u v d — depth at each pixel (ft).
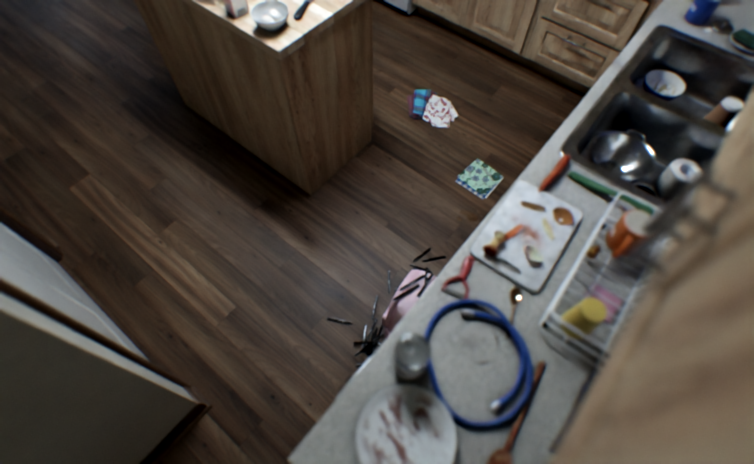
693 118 4.626
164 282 6.893
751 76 5.110
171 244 7.240
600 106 4.709
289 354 6.331
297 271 7.004
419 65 9.533
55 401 3.585
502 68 9.500
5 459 3.503
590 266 3.657
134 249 7.188
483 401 3.181
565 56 8.456
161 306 6.690
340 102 6.833
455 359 3.334
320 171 7.531
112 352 4.221
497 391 3.217
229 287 6.856
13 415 3.308
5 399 3.162
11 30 10.052
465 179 7.948
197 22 6.058
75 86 9.130
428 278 5.586
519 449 3.023
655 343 1.387
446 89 9.156
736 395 0.832
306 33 5.346
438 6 9.581
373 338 6.328
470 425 3.063
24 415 3.398
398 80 9.286
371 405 3.072
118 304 6.702
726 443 0.769
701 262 1.516
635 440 1.088
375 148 8.323
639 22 7.278
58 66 9.441
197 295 6.785
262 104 6.491
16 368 3.084
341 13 5.647
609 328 3.465
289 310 6.670
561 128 4.553
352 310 6.676
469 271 3.712
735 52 5.189
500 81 9.290
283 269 7.020
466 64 9.559
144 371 4.689
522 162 8.171
